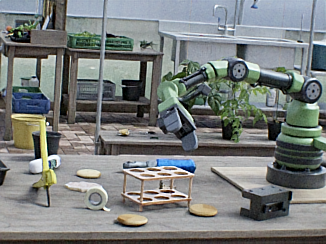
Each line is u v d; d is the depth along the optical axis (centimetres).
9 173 228.0
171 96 208.9
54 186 217.4
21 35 668.9
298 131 229.6
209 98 480.1
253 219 199.2
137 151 478.8
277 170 231.4
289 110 233.5
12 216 187.1
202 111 885.3
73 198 206.9
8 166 214.7
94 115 833.0
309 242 199.5
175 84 213.7
